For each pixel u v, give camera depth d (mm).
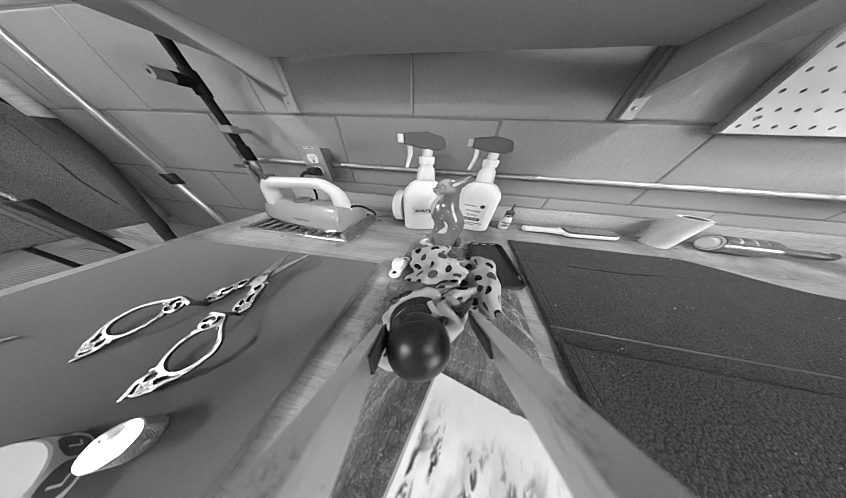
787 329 206
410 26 221
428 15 202
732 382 152
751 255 369
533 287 251
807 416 134
